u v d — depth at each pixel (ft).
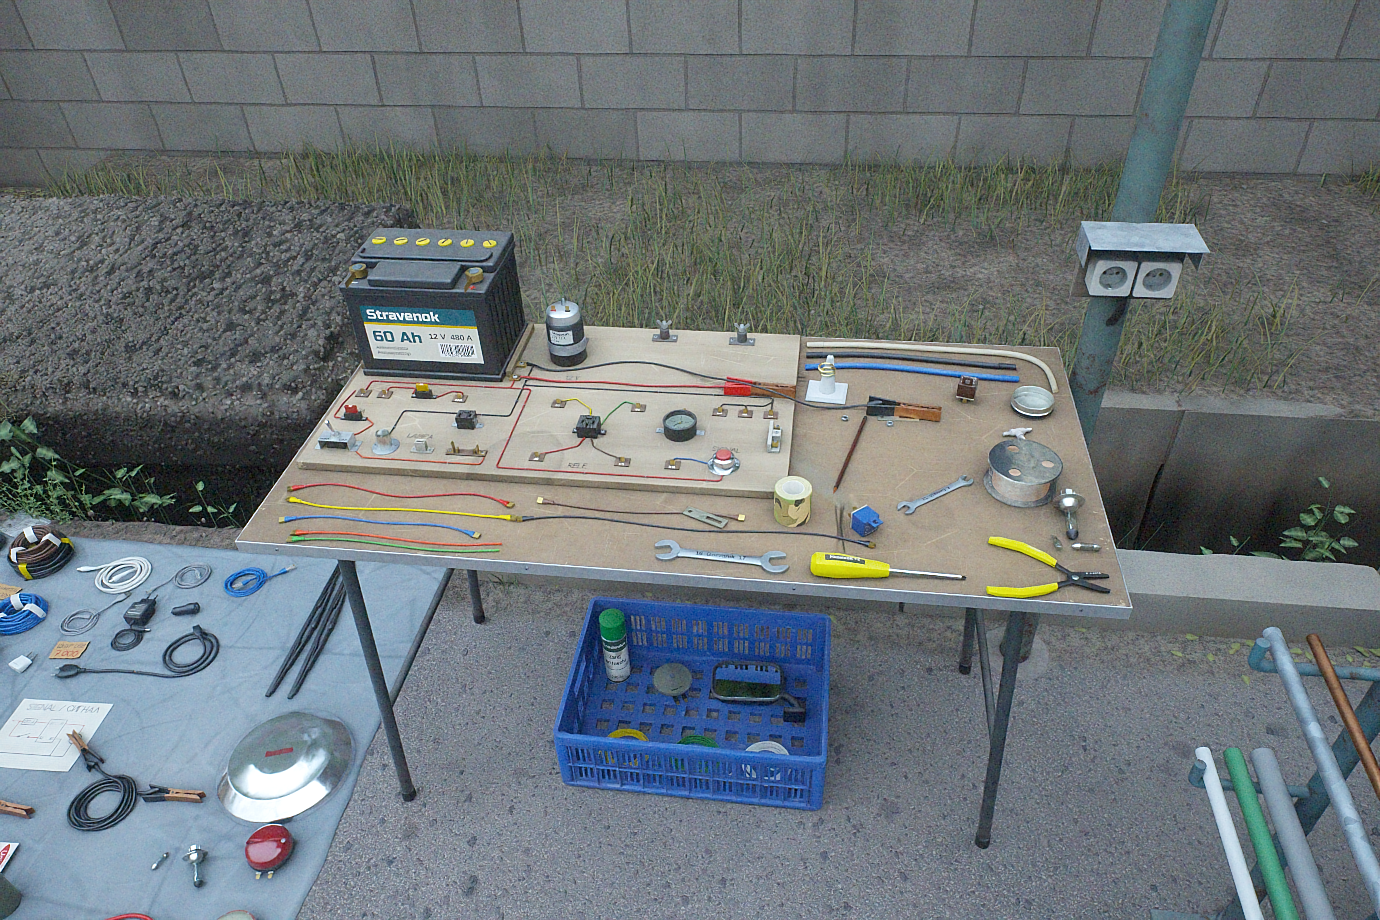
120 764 6.444
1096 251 4.771
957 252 10.477
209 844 5.980
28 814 6.181
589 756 6.336
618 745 5.820
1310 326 9.141
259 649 7.172
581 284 9.669
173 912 5.658
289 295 9.370
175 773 6.377
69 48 12.604
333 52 12.171
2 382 8.600
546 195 11.966
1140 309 9.458
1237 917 5.203
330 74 12.356
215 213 10.452
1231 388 8.394
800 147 12.138
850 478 4.674
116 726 6.683
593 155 12.568
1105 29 10.835
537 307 9.866
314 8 11.859
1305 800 4.542
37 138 13.497
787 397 5.061
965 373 5.269
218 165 13.048
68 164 13.692
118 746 6.555
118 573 7.837
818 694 6.654
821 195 11.705
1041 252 10.413
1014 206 10.606
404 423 5.055
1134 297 4.932
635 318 8.975
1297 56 10.748
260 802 6.063
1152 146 4.514
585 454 4.805
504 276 5.277
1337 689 3.858
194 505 9.587
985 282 9.948
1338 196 11.233
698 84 11.817
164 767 6.416
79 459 8.958
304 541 4.460
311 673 6.983
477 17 11.667
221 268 9.692
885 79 11.488
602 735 6.457
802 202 11.098
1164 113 4.413
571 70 11.916
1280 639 4.031
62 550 7.898
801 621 6.561
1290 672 3.903
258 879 5.796
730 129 12.113
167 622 7.411
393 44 12.007
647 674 6.835
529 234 10.599
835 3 11.038
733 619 6.640
